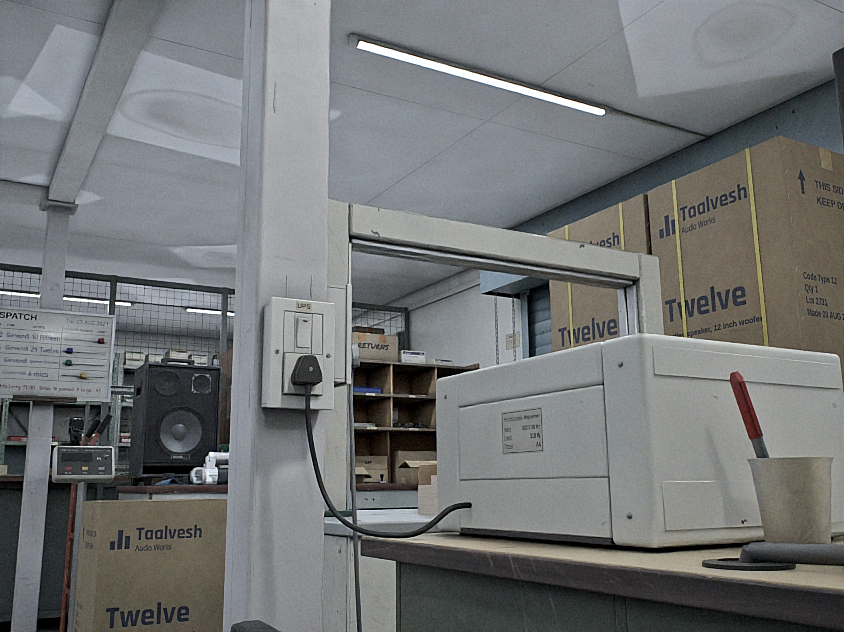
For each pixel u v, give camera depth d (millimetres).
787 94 3214
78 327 4042
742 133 3427
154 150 3681
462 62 2944
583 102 3233
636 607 605
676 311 2336
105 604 2731
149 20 2527
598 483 731
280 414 1031
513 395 855
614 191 4081
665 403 702
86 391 4006
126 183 4075
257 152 1097
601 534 722
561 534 770
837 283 2091
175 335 8118
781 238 2051
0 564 4789
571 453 767
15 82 3053
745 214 2156
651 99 3243
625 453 705
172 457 4320
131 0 2422
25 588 3745
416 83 3094
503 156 3790
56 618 5286
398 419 5441
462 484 923
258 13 1155
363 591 1307
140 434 4298
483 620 771
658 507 676
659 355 707
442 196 4306
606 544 716
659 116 3394
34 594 3758
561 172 3992
